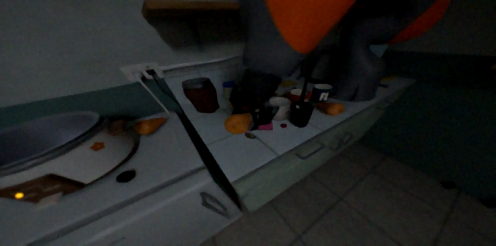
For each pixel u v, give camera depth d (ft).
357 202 2.926
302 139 1.443
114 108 1.868
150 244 1.302
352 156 3.933
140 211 0.950
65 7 1.202
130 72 1.646
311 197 3.063
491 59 1.985
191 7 1.122
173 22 1.628
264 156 1.281
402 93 2.939
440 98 2.554
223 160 1.268
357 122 2.428
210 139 1.525
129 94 1.856
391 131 3.474
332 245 2.382
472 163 2.654
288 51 0.643
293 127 1.622
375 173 3.457
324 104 1.814
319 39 0.659
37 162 0.816
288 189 3.242
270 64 0.692
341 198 3.010
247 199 1.827
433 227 2.508
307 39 0.614
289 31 0.575
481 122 2.331
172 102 2.232
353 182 3.295
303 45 0.635
